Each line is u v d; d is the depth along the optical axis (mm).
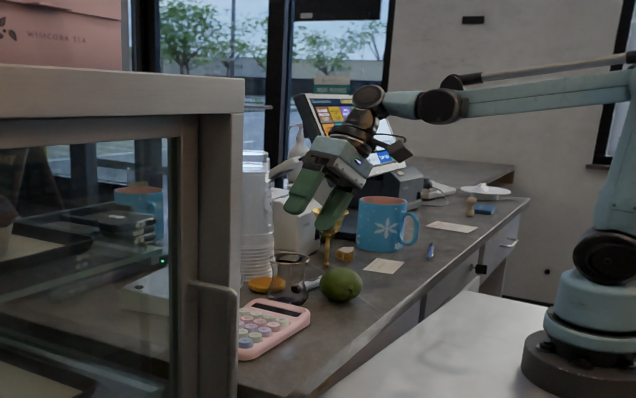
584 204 2766
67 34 476
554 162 2784
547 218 2855
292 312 812
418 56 2964
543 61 2710
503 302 1052
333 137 803
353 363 840
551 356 749
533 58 2726
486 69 2830
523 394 727
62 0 462
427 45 2932
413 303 975
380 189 1577
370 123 809
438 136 3008
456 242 1305
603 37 2580
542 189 2836
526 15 2699
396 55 3014
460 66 2882
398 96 799
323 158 776
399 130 3095
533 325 950
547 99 736
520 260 2959
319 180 765
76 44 486
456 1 2824
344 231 1287
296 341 759
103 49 514
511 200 1871
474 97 778
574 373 707
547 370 732
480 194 1849
